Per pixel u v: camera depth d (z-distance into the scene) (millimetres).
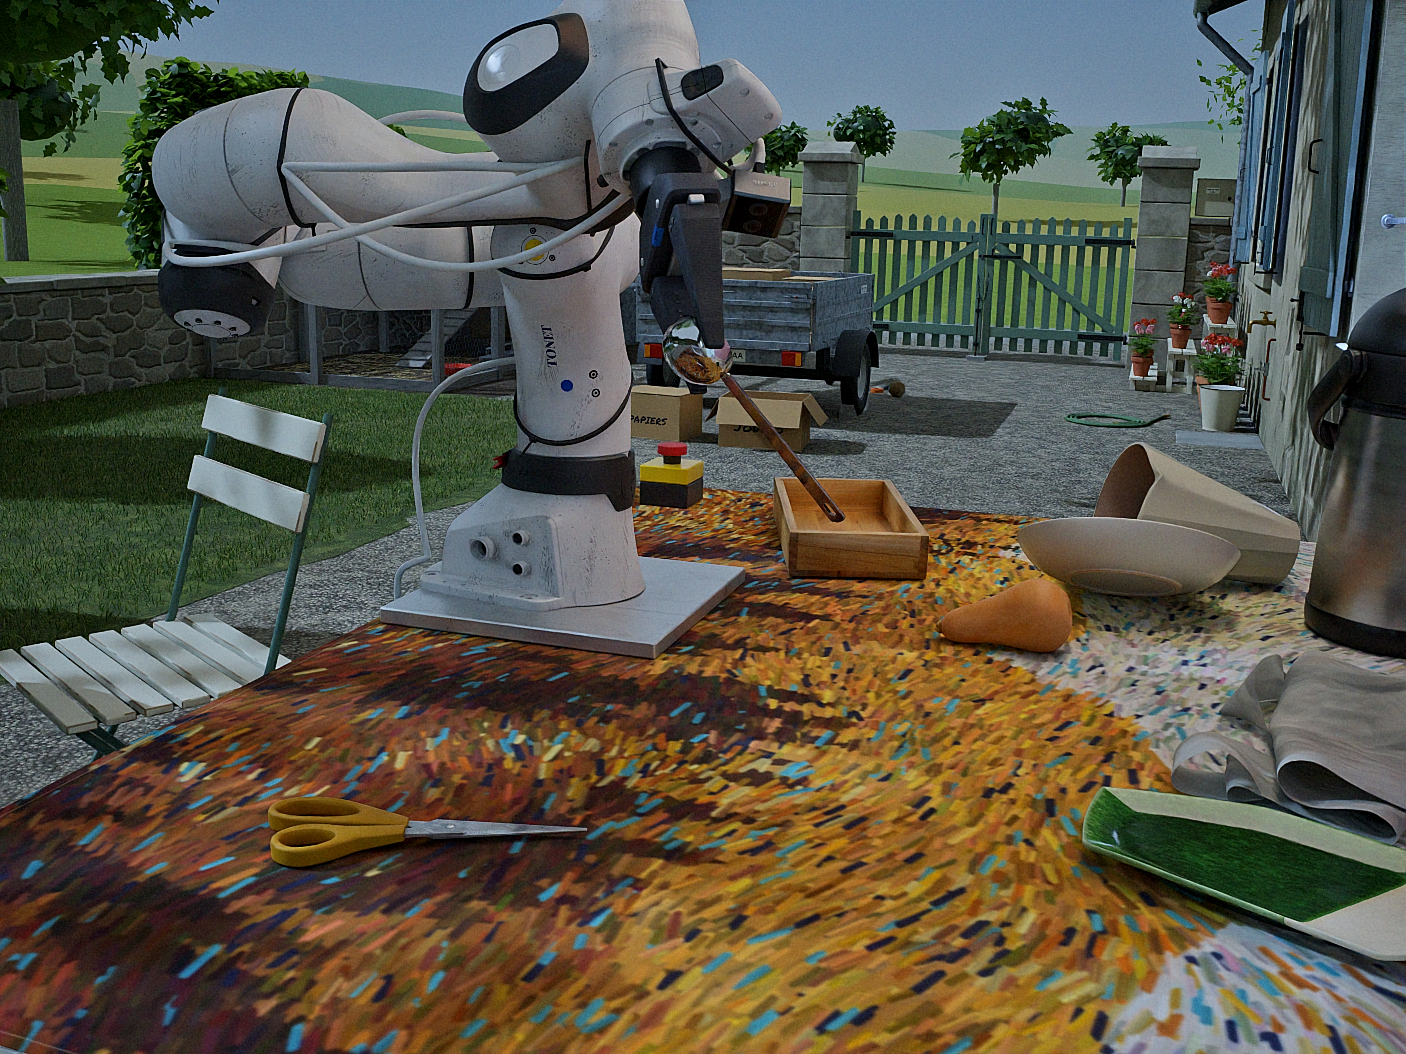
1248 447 7022
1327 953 704
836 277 8562
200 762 920
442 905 739
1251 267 8576
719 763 942
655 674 1123
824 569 1427
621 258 1205
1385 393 1171
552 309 1166
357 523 4813
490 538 1269
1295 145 6787
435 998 650
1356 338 1213
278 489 1965
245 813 844
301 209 1074
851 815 864
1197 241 10434
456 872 776
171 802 856
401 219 933
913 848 820
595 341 1207
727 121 909
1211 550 1245
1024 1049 618
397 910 732
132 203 9812
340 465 5904
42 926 701
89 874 759
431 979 666
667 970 680
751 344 7256
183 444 6402
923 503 5442
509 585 1276
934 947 707
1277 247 7358
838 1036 627
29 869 762
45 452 5995
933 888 770
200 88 9971
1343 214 4259
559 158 988
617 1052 611
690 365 852
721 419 6573
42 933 694
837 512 905
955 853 814
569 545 1245
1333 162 4413
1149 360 9341
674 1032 627
